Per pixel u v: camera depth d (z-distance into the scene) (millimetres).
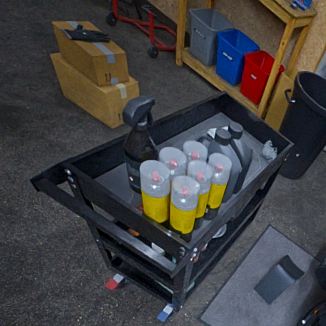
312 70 2202
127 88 1539
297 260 1803
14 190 1202
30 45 1639
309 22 1928
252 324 1423
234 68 2112
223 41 1976
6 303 1001
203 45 2083
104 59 1348
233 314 1401
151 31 2018
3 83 1432
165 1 2303
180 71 2234
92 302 1133
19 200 1192
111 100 1488
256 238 1732
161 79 2068
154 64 2117
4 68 1478
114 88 1471
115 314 1151
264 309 1501
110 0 2042
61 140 1428
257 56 2170
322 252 1962
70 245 1200
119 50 1400
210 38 2020
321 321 1167
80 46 1285
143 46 2164
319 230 2069
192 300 1338
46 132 1410
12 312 997
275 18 2051
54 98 1535
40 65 1601
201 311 1332
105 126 1606
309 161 2073
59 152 1390
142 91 1904
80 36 1297
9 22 1649
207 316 1331
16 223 1143
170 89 2059
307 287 1728
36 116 1428
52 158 1357
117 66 1427
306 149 1914
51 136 1413
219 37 1967
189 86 2191
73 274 1150
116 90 1479
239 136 742
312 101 1596
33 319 1015
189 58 2169
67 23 1317
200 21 1945
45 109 1474
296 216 2023
